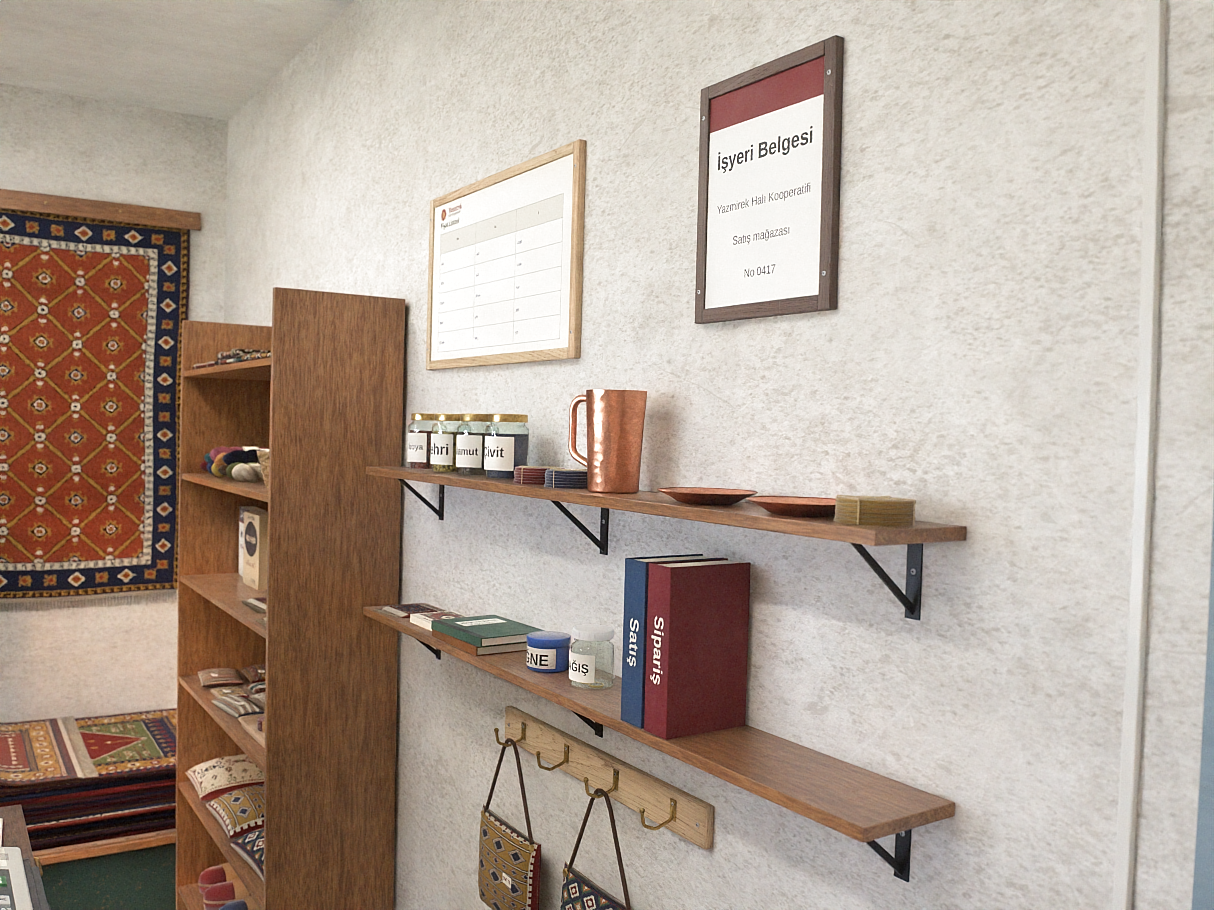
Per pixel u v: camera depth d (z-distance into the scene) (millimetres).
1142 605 1061
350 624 2648
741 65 1615
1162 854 1048
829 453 1451
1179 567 1040
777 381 1541
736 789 1608
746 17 1606
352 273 3074
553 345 2064
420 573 2631
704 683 1530
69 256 4053
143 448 4230
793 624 1508
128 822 3478
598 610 1941
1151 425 1057
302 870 2597
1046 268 1170
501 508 2268
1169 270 1051
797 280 1490
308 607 2586
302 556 2574
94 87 3967
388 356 2680
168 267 4259
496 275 2273
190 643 3461
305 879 2602
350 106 3112
